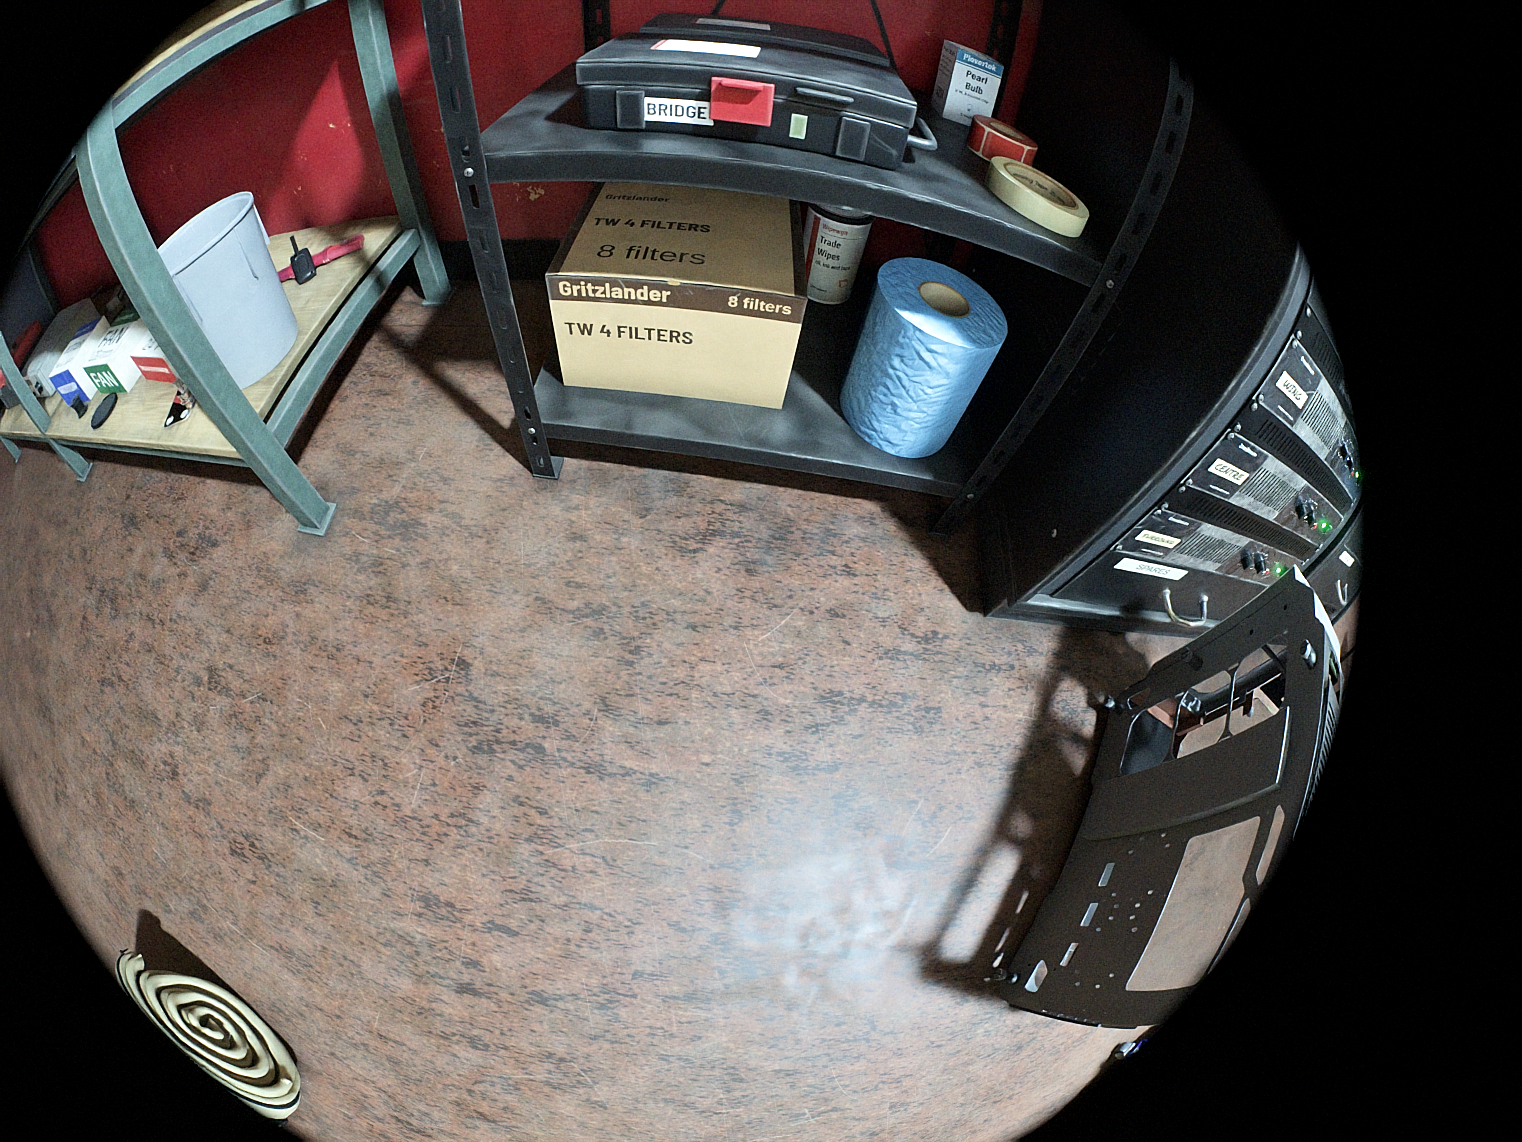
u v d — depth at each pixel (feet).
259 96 1.948
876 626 2.261
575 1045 1.429
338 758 1.958
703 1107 1.268
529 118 1.379
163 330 1.250
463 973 1.561
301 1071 1.117
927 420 1.985
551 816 1.900
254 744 1.947
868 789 1.935
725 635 2.251
